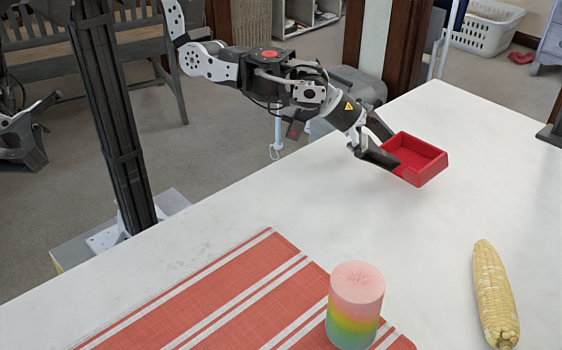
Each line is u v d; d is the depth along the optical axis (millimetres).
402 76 1923
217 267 709
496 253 692
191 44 822
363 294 550
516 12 3234
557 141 960
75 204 2017
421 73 2110
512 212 812
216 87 2838
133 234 1112
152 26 2393
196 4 841
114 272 705
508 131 1010
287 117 833
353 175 890
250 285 683
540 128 1020
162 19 2209
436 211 813
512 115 1061
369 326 574
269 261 719
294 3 3526
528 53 3160
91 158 2274
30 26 1937
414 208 819
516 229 780
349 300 544
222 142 2385
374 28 1927
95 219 1946
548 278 700
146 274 703
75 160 2261
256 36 3254
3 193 2071
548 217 803
